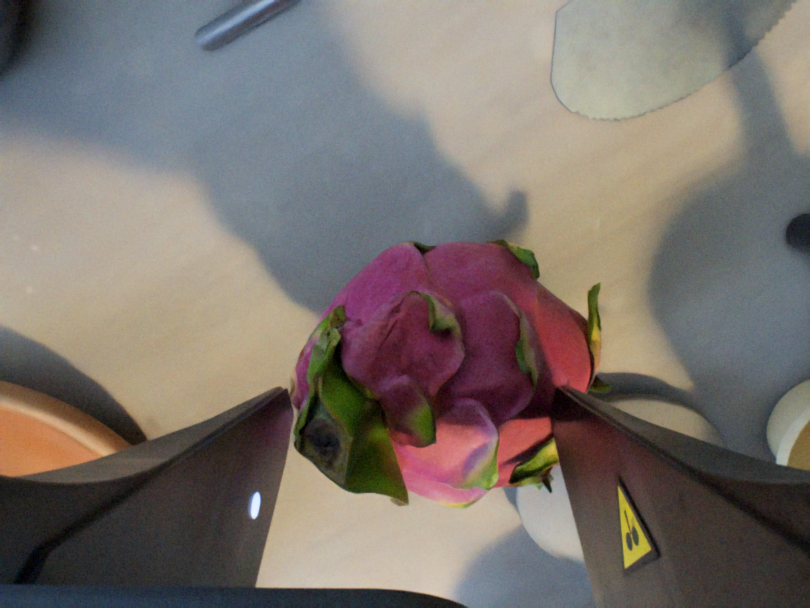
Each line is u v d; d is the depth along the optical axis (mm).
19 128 189
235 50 181
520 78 186
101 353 220
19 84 184
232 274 209
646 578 91
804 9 179
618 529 103
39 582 55
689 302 215
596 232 205
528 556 261
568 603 272
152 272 208
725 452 85
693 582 76
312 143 192
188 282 210
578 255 208
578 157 195
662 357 224
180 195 198
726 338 221
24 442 225
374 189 198
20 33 179
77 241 204
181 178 196
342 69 184
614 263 209
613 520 105
